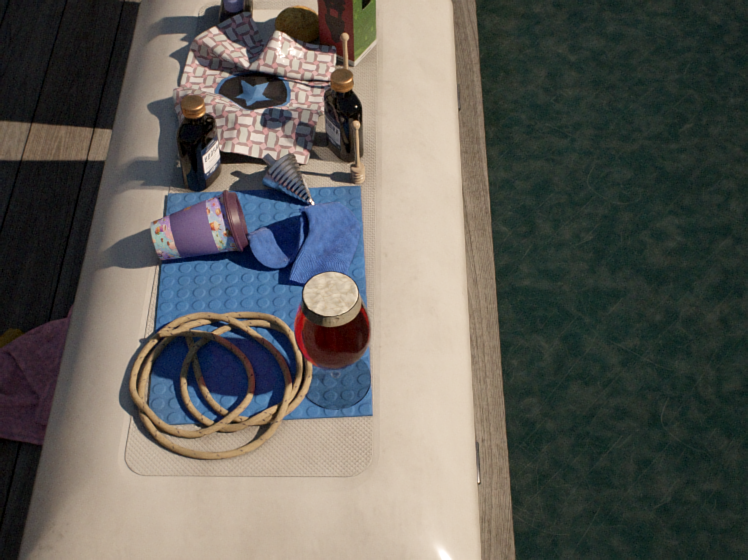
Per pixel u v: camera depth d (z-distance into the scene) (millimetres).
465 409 1397
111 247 1521
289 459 1294
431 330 1431
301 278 1442
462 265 1556
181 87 1641
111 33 2724
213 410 1332
